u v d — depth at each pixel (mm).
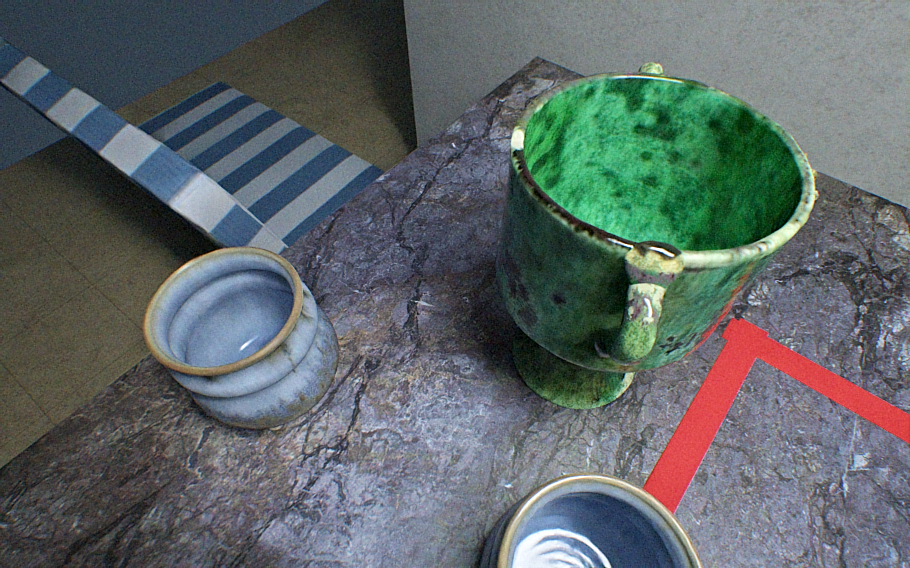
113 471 496
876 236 675
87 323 1419
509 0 959
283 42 2277
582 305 333
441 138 791
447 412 532
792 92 764
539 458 504
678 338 350
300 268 642
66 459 503
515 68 1060
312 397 473
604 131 421
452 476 494
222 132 1776
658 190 458
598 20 876
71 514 473
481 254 656
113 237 1603
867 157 761
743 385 550
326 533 464
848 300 615
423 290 623
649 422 526
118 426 522
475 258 652
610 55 907
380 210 701
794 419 528
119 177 1764
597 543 440
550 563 432
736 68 790
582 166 452
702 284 288
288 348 418
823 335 587
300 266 644
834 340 583
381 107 1999
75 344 1380
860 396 543
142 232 1616
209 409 445
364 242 667
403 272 639
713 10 755
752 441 514
